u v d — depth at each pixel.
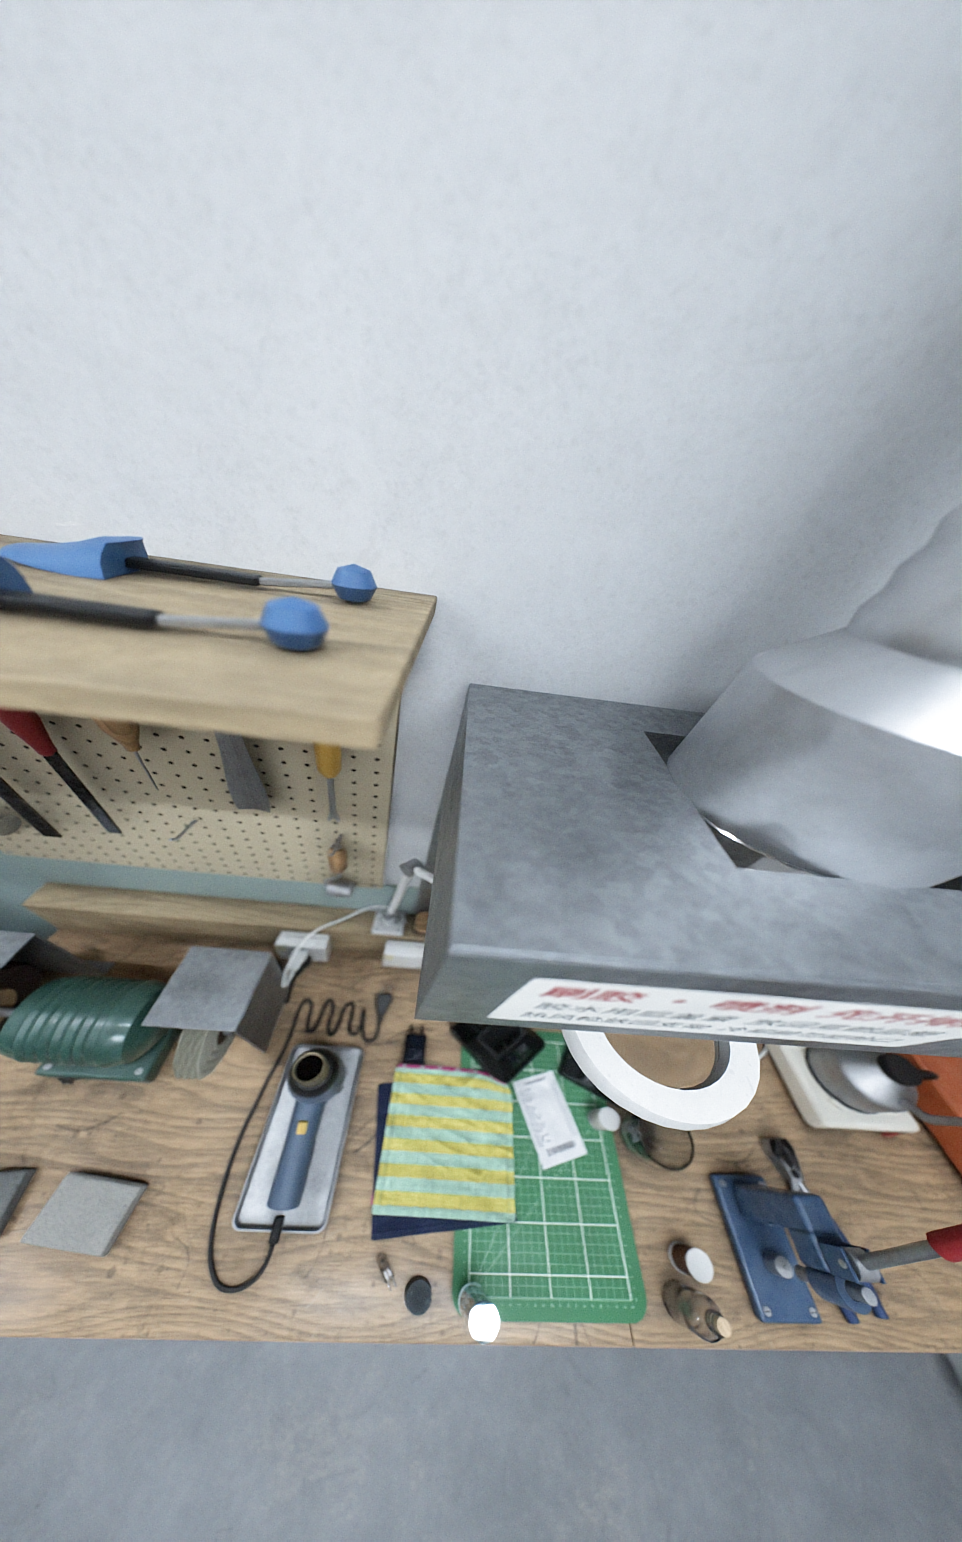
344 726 0.143
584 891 0.188
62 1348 0.838
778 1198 0.530
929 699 0.170
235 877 0.708
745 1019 0.220
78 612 0.169
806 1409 0.894
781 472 0.251
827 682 0.193
